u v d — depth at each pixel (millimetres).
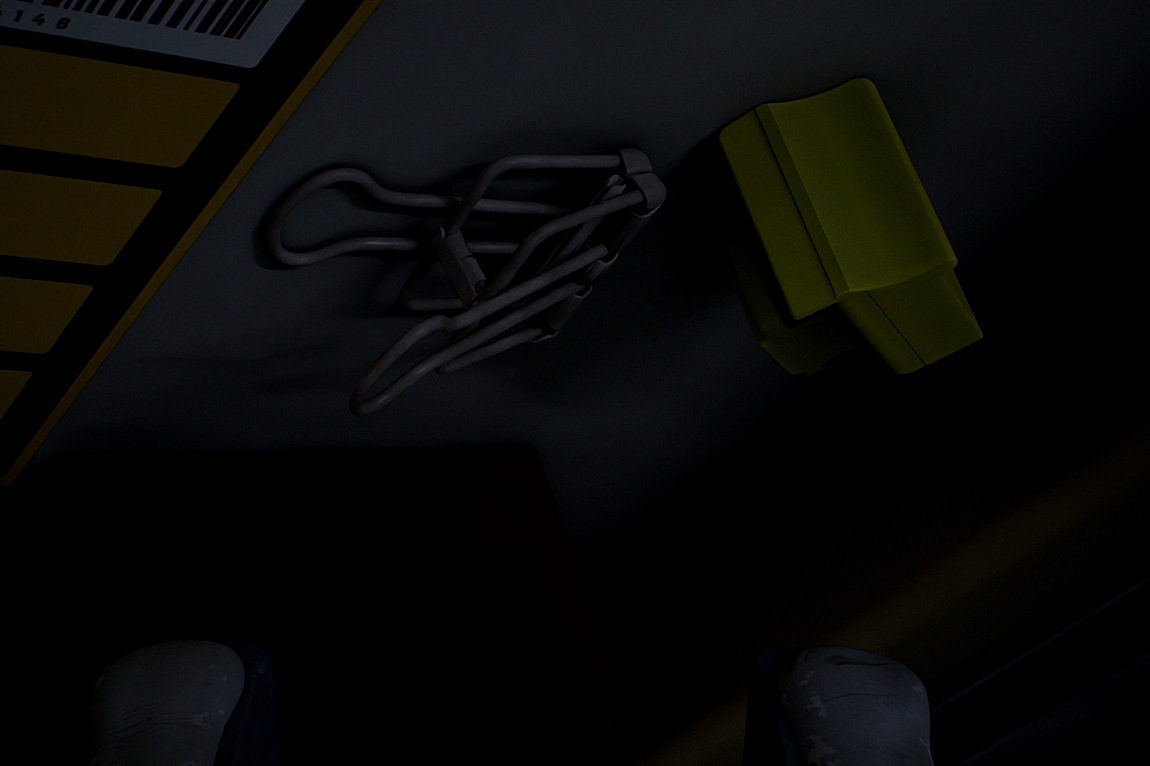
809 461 310
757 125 236
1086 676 320
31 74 190
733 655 316
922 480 293
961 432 288
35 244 215
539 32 212
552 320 250
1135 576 303
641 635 332
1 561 279
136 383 249
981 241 287
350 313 250
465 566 280
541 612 281
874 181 232
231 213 223
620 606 336
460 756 262
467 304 232
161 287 232
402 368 267
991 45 241
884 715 143
